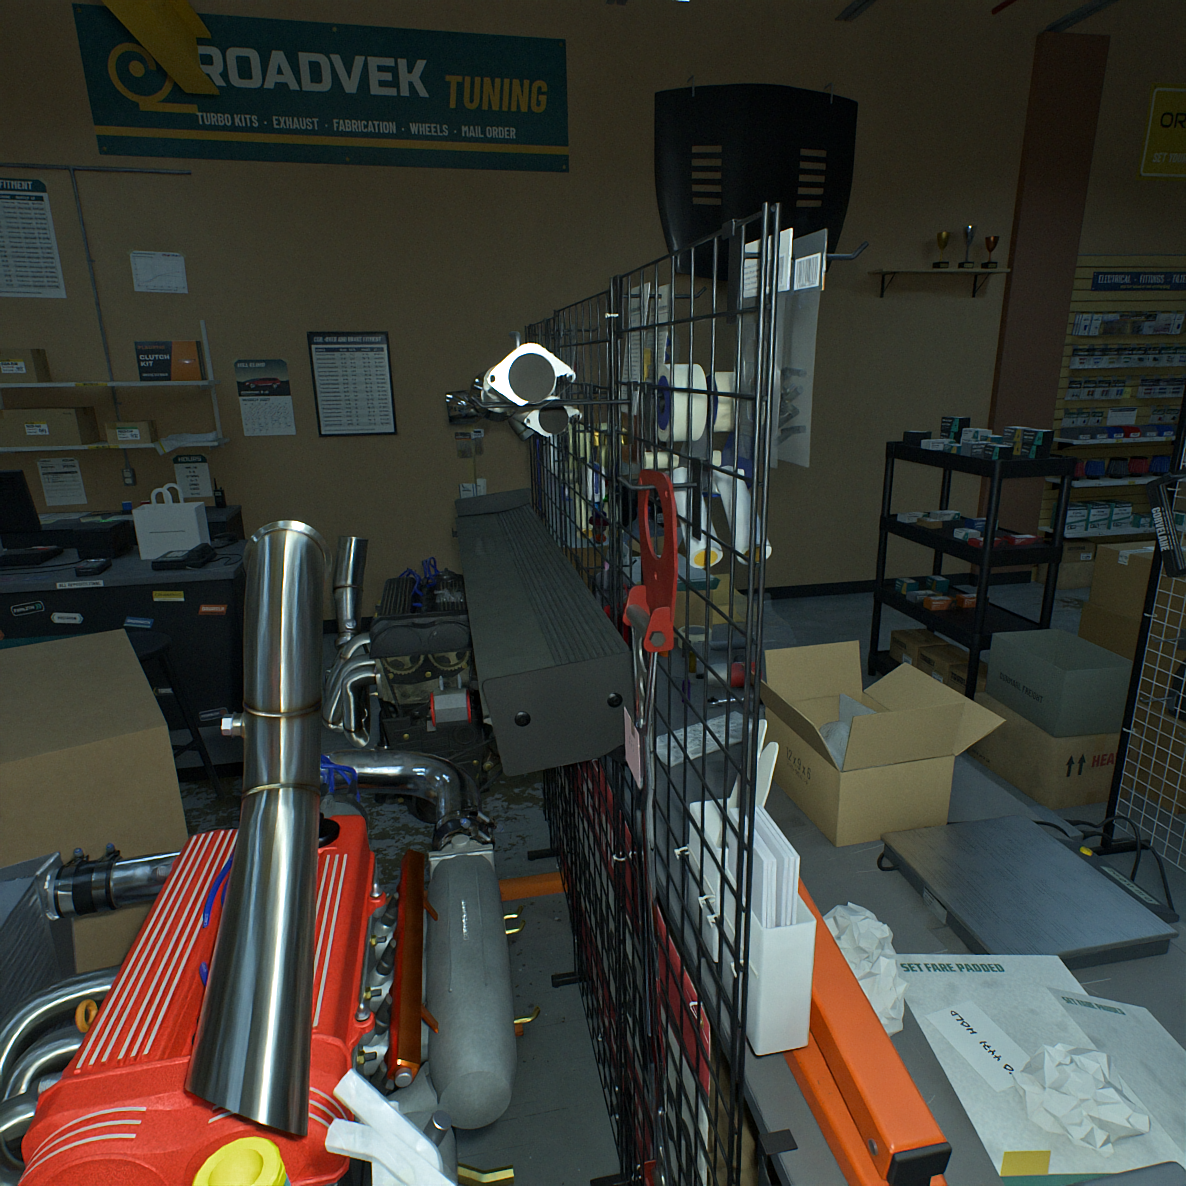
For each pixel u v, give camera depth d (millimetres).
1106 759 3198
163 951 836
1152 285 5940
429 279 4941
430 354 5060
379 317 4941
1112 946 1135
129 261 4595
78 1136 640
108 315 4646
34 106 4319
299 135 4590
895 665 4394
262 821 909
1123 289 5901
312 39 4482
